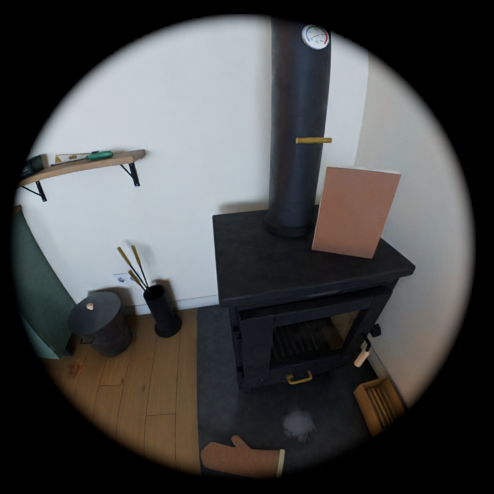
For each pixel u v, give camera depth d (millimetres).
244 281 487
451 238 533
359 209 478
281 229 640
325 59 401
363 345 1023
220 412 833
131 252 1038
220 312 1297
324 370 827
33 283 848
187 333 1181
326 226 531
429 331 630
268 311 497
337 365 828
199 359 1045
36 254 894
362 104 804
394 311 806
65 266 1015
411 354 712
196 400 878
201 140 804
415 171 633
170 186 887
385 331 864
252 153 864
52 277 996
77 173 781
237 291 462
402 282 754
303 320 519
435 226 589
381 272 493
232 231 690
